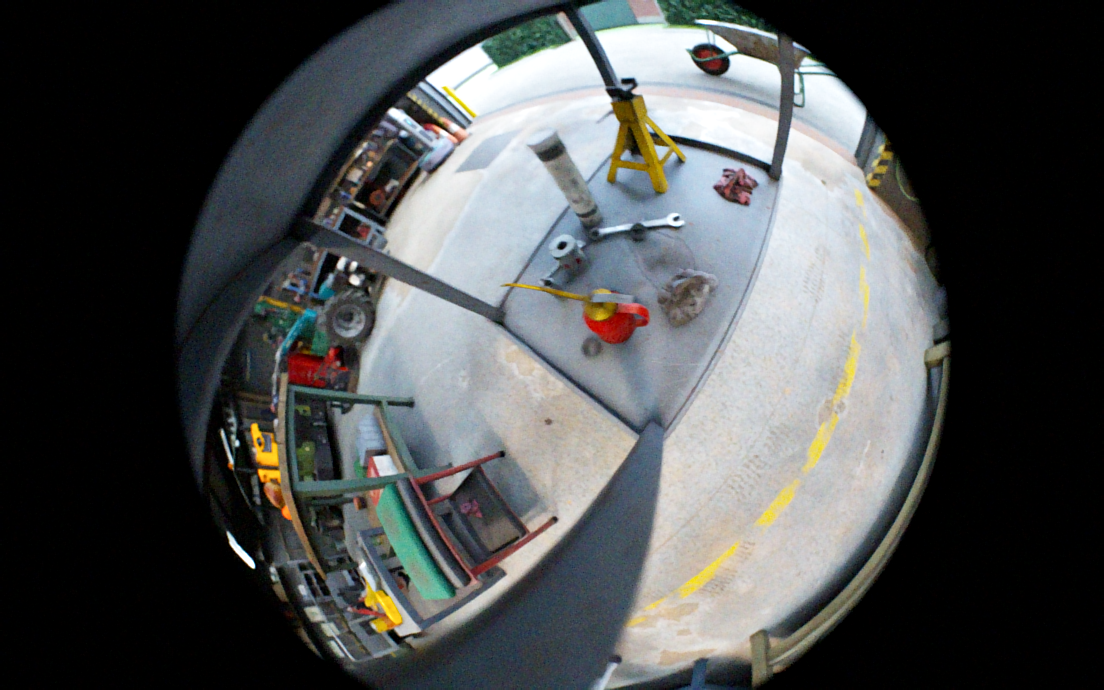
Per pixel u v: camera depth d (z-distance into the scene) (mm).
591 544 54
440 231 1452
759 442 469
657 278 403
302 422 1839
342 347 2068
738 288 329
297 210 118
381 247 1575
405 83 119
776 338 493
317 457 1663
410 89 134
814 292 431
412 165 2323
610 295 297
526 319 521
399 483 438
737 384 535
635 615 455
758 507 415
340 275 1286
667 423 352
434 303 1251
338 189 1824
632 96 257
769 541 352
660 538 529
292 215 109
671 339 375
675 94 772
